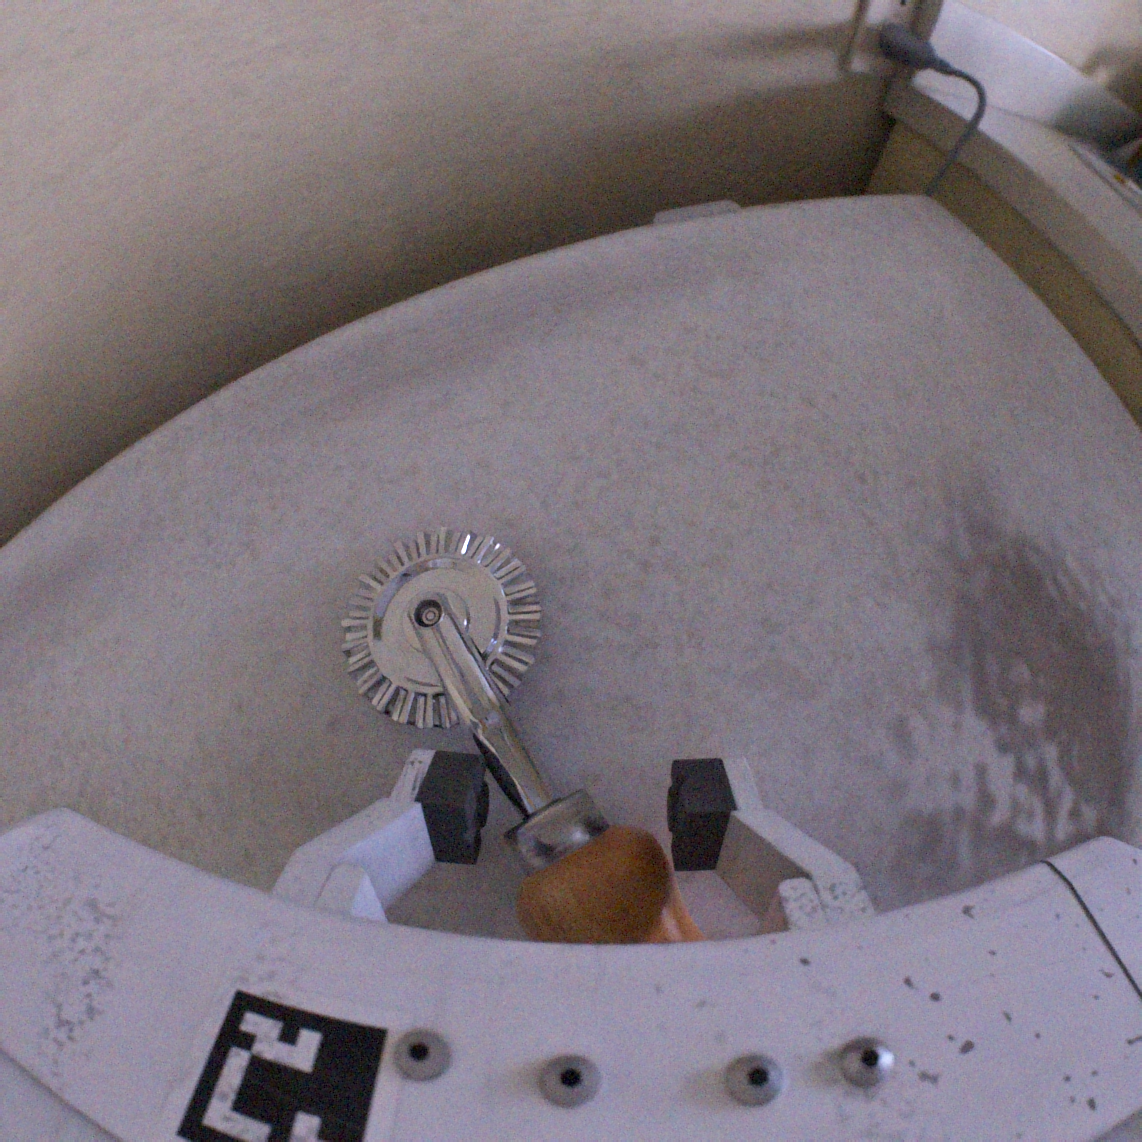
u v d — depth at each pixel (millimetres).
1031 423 156
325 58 129
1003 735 112
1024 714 114
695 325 163
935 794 107
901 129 255
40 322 140
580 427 145
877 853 103
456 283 171
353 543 131
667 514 136
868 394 155
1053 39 182
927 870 100
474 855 85
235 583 126
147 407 226
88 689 111
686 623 125
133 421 226
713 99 224
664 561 131
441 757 92
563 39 165
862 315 170
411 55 146
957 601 128
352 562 129
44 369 159
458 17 137
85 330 162
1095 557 135
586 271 172
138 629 119
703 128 244
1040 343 178
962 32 170
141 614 121
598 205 275
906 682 119
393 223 225
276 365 156
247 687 115
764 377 155
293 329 249
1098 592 129
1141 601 128
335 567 128
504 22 147
